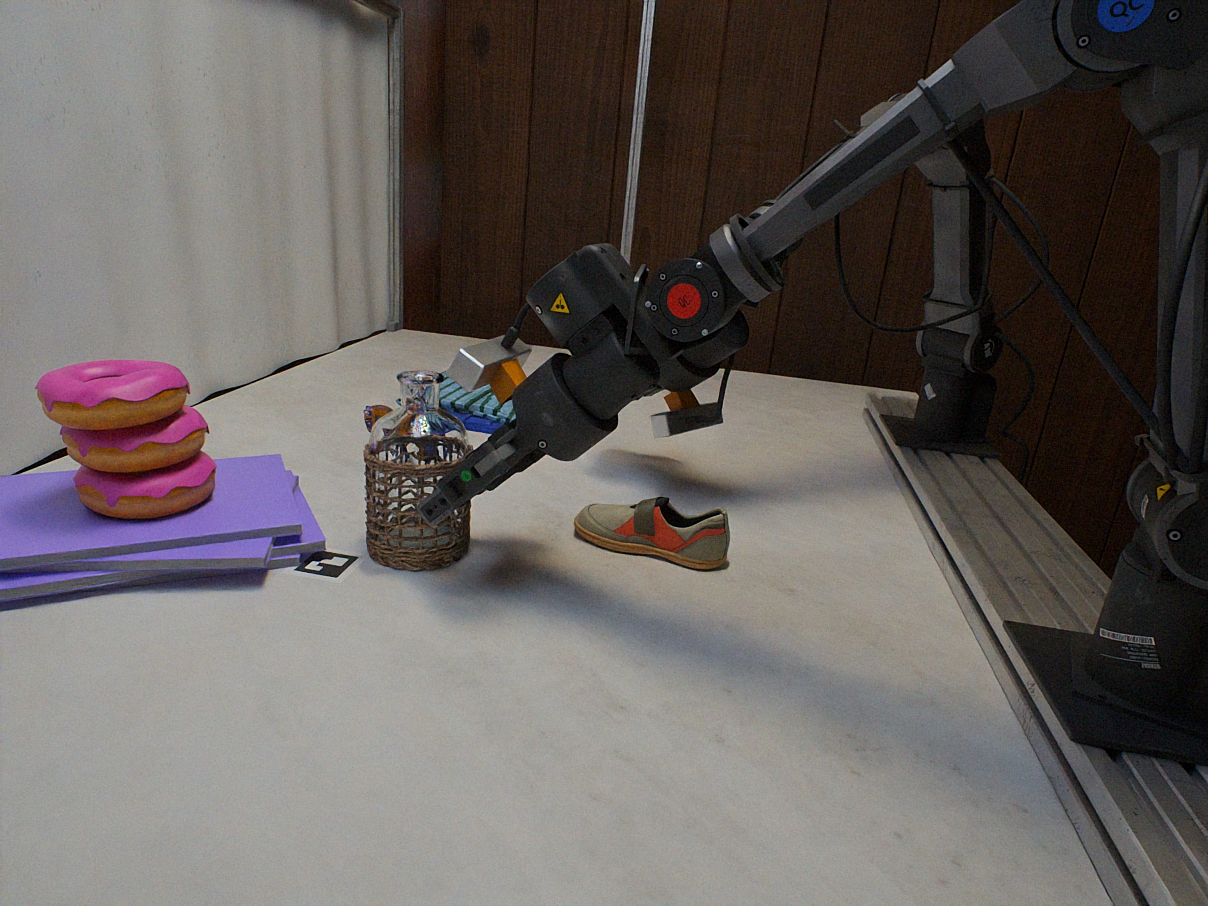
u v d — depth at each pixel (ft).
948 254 2.990
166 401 1.971
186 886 1.171
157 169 2.936
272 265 3.818
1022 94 1.337
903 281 5.052
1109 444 5.136
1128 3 1.231
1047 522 2.517
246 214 3.513
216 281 3.392
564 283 1.807
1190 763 1.451
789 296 5.205
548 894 1.211
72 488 2.167
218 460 2.449
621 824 1.355
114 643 1.716
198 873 1.193
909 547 2.557
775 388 4.492
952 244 2.955
